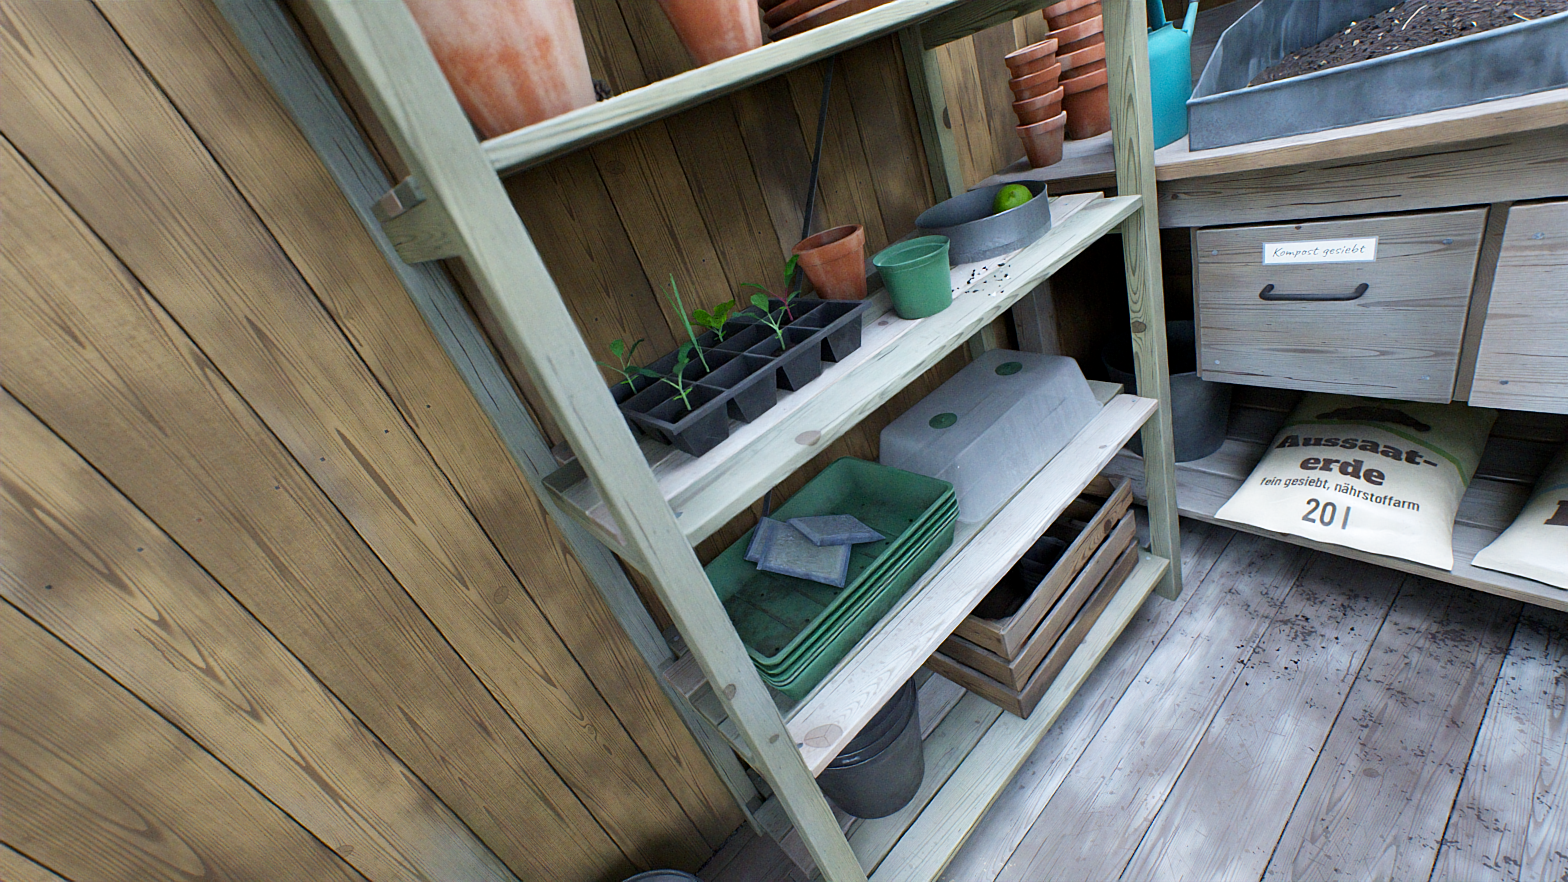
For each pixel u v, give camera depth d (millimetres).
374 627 799
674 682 942
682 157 931
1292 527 1210
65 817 669
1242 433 1490
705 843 1205
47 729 648
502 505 866
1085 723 1207
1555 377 850
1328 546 1175
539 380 494
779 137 1024
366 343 740
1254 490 1271
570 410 497
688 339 991
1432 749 1008
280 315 689
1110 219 931
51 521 621
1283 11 1100
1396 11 1005
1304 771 1032
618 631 1010
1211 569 1403
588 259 876
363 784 825
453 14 498
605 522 654
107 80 594
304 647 758
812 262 931
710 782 1185
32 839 659
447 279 738
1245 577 1358
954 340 766
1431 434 1209
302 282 695
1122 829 1042
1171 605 1359
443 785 887
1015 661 1067
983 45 1268
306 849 801
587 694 996
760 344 792
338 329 722
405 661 828
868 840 1039
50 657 639
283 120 664
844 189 1122
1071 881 1005
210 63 628
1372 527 1134
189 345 652
